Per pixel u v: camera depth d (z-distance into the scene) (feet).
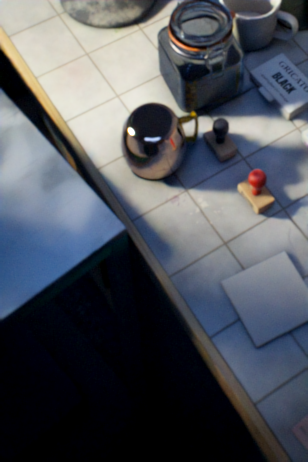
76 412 5.544
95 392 5.860
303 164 4.103
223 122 3.978
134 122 3.836
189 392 4.738
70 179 3.861
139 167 3.887
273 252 3.816
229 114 4.268
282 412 3.394
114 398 5.839
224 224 3.893
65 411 5.452
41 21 4.602
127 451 6.109
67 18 4.621
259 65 4.465
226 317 3.625
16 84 6.322
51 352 6.018
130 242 3.896
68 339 6.079
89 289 6.845
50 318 6.169
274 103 4.287
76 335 6.099
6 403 5.470
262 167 4.085
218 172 4.060
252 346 3.553
